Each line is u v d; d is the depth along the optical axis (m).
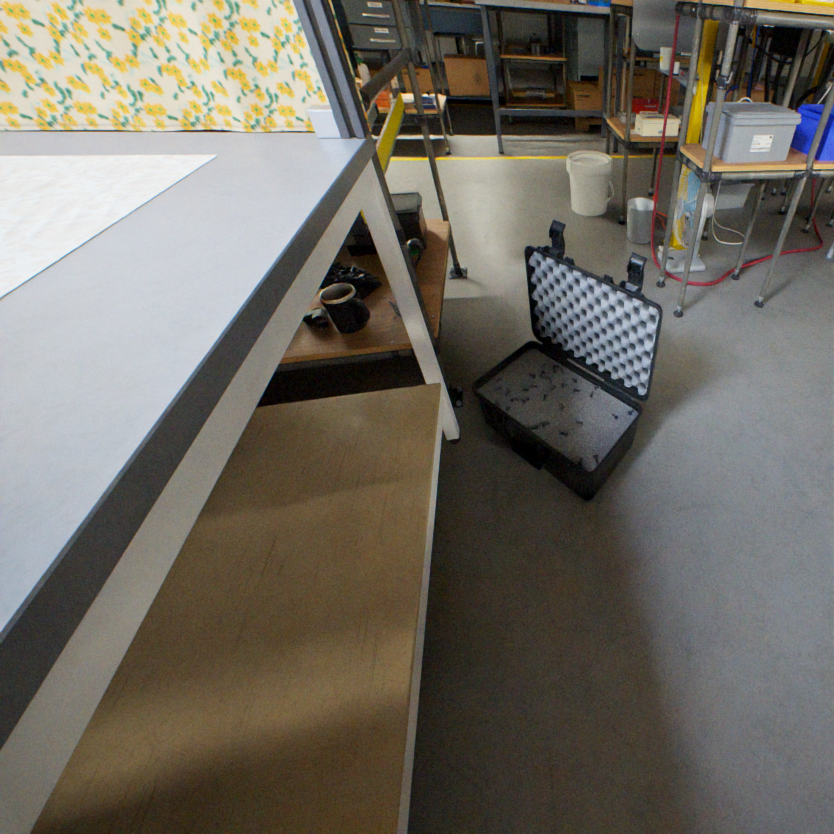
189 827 0.461
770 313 1.767
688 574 0.939
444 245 1.501
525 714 0.739
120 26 0.531
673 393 1.368
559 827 0.642
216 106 0.608
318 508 0.743
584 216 2.396
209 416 0.267
